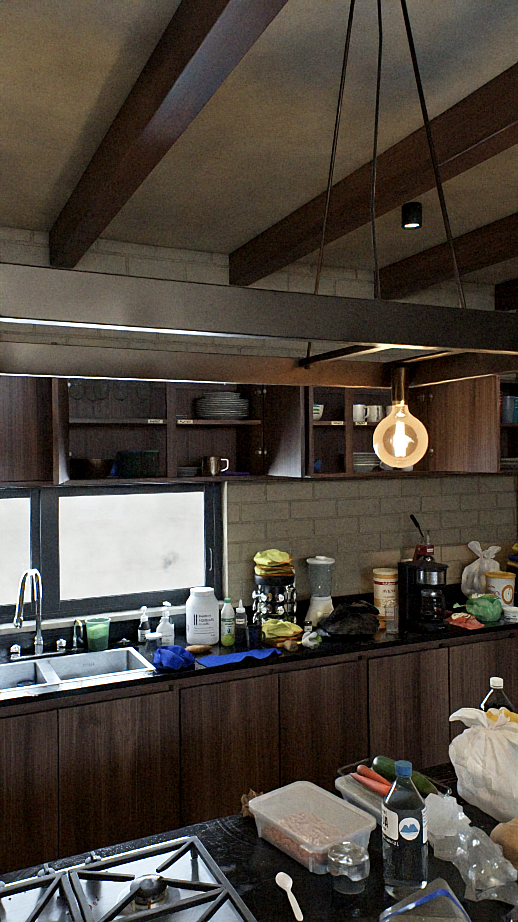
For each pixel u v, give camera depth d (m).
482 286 4.542
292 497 3.973
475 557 4.537
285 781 3.255
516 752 1.791
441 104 2.205
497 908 1.473
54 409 2.610
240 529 3.840
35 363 1.342
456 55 1.940
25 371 1.334
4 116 2.259
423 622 3.707
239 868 1.612
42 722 2.797
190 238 3.518
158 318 0.857
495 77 2.050
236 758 3.150
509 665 3.824
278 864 1.626
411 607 3.789
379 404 4.199
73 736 2.848
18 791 2.763
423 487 4.359
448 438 3.785
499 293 4.543
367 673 3.455
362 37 1.849
